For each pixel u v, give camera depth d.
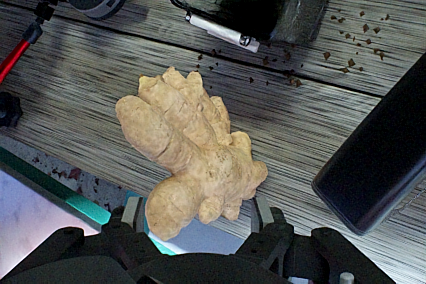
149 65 0.534
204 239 1.172
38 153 1.911
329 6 0.438
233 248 1.135
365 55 0.425
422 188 0.407
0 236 0.733
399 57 0.412
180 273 0.154
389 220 0.420
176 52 0.517
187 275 0.152
